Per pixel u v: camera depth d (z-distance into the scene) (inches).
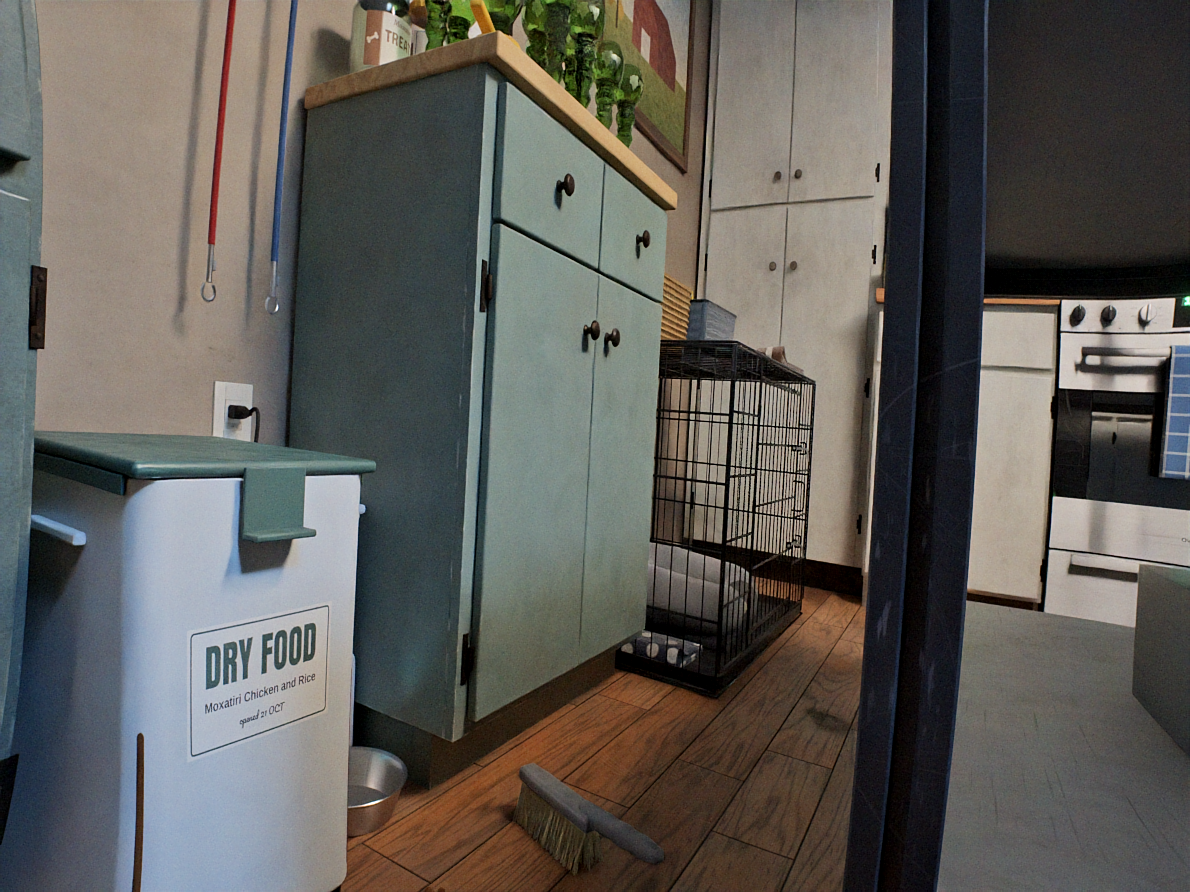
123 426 37.39
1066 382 81.43
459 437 39.03
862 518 101.58
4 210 21.69
